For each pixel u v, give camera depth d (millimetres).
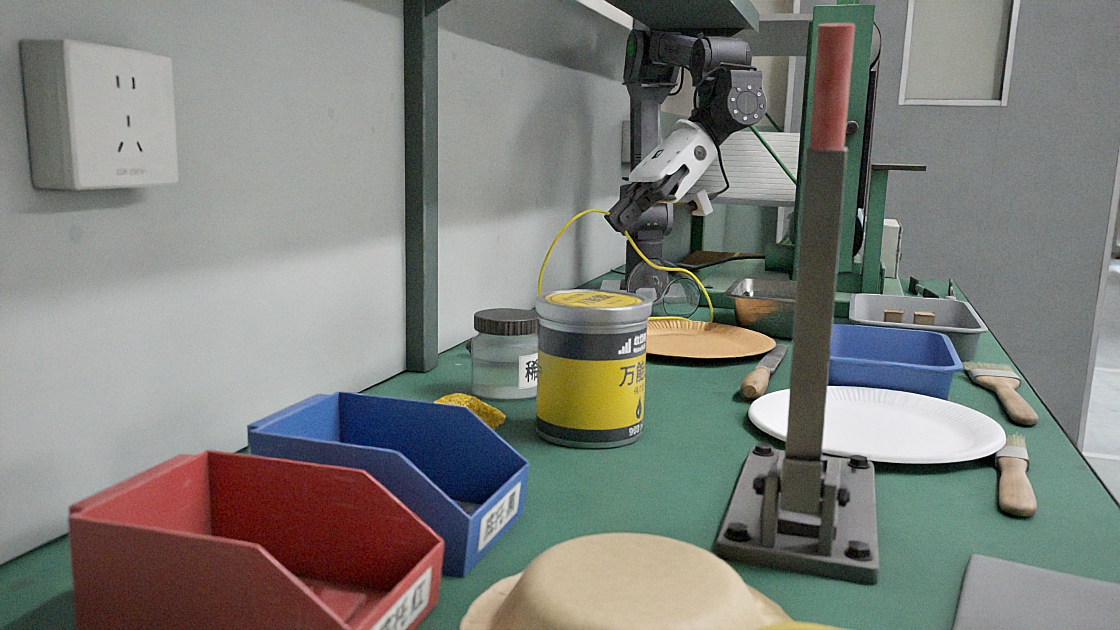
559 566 493
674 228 2622
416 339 1027
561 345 782
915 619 521
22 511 563
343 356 905
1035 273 3271
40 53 531
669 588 475
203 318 704
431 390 963
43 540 580
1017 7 3131
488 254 1245
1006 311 3315
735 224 3645
